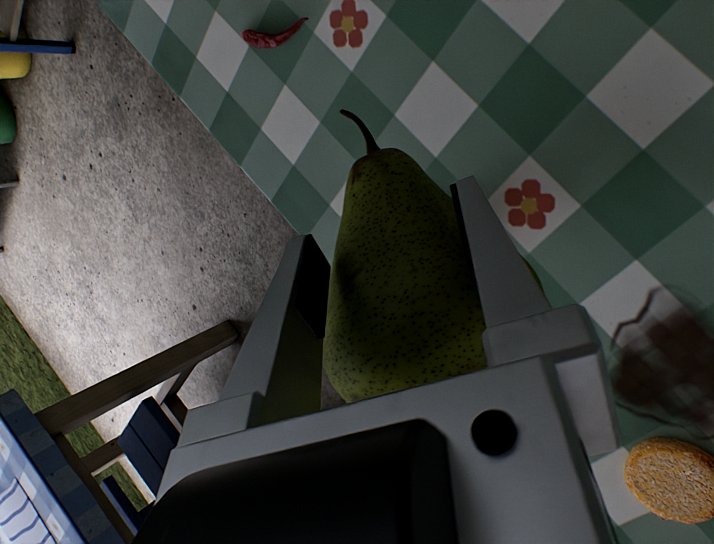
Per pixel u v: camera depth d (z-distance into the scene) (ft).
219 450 0.301
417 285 0.498
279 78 1.864
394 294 0.505
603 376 0.307
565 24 1.345
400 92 1.635
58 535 4.221
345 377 0.531
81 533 4.014
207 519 0.197
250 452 0.291
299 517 0.181
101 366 8.171
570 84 1.377
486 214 0.450
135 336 7.423
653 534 1.591
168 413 6.365
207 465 0.296
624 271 1.432
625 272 1.431
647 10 1.246
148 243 6.671
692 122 1.259
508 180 1.532
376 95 1.681
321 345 0.509
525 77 1.430
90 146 6.762
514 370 0.261
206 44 2.000
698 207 1.300
